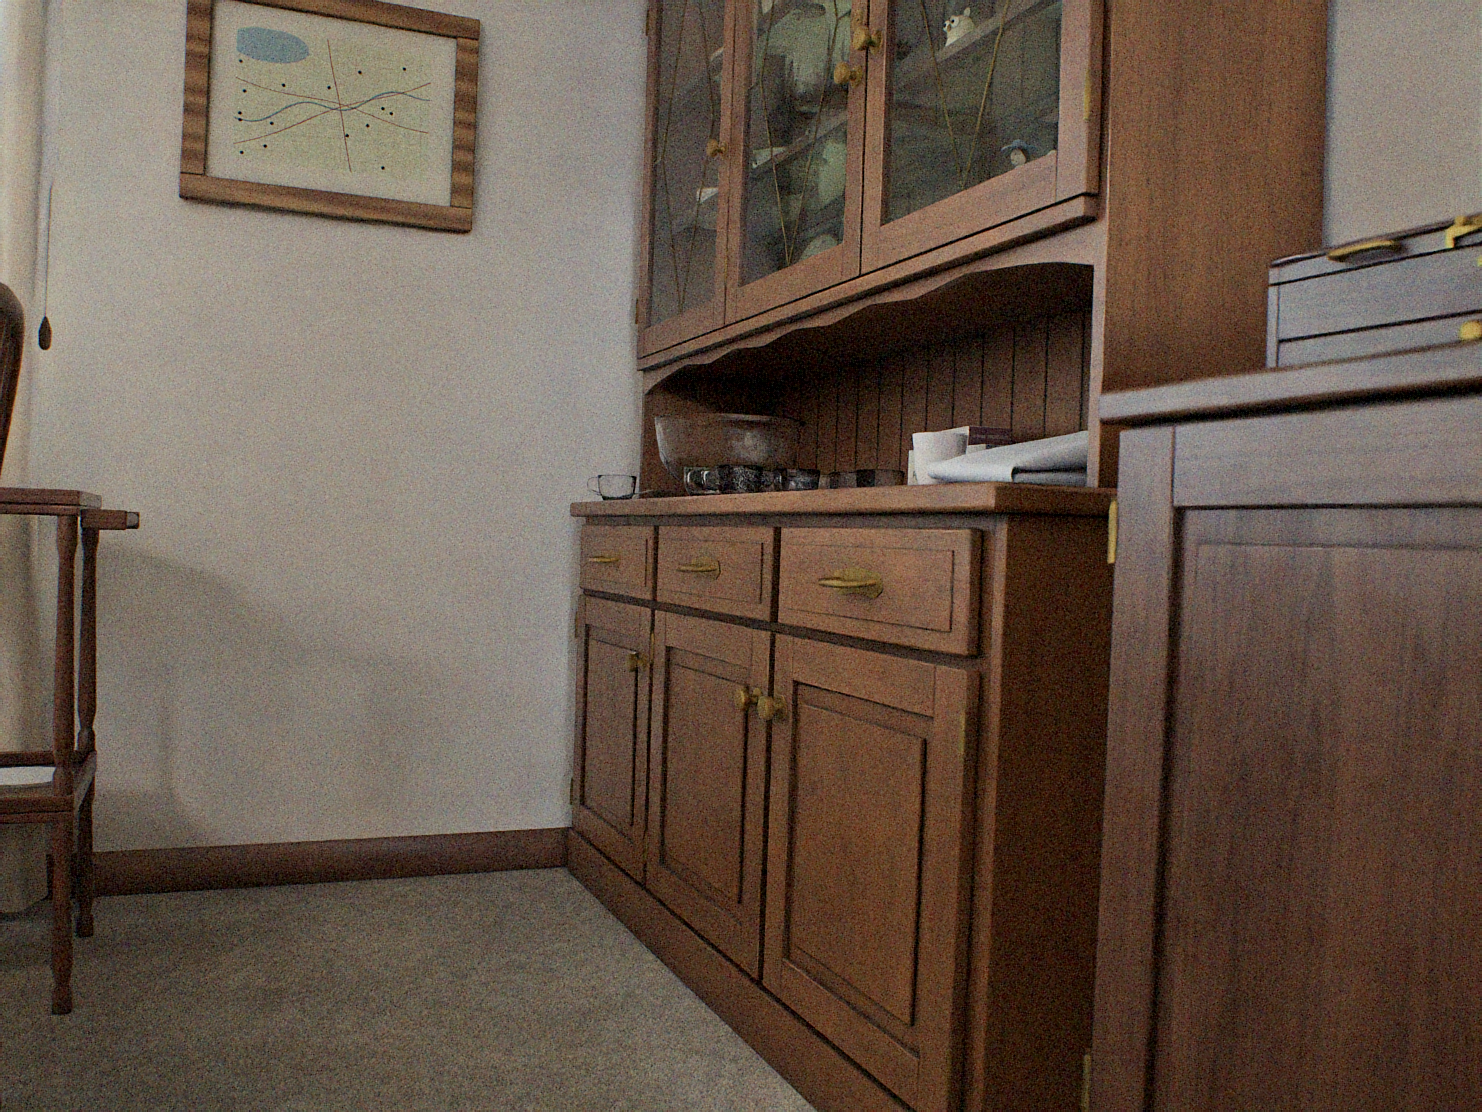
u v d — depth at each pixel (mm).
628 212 2722
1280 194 1387
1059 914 1293
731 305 2177
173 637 2390
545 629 2681
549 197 2651
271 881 2464
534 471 2660
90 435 2320
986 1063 1264
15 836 2163
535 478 2661
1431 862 762
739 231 2156
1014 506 1234
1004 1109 1275
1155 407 991
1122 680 1029
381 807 2557
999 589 1259
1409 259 926
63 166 2284
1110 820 1038
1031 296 1726
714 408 2727
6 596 2145
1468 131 1263
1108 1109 1028
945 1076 1281
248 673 2446
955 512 1322
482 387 2610
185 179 2337
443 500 2586
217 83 2365
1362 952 807
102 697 2343
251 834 2458
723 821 1862
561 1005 1902
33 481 2204
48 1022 1741
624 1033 1805
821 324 1898
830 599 1549
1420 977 766
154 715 2381
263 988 1922
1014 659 1259
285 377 2455
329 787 2514
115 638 2349
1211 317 1352
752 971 1747
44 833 2264
